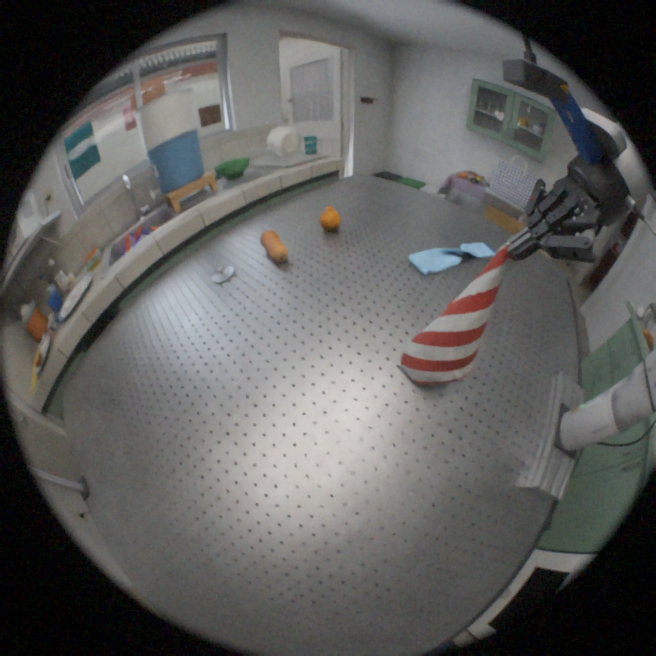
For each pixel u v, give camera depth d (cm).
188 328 44.1
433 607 9.6
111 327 44.1
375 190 91.3
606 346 64.9
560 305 50.0
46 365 20.5
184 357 39.6
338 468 28.9
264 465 28.6
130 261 47.1
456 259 57.7
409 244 62.8
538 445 26.8
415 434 31.8
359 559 19.1
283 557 18.8
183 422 31.4
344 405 35.2
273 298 49.2
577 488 35.8
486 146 131.8
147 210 74.2
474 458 28.2
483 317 23.5
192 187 64.1
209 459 28.0
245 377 37.7
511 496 22.1
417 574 16.0
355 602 12.9
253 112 82.9
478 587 10.4
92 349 38.6
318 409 34.7
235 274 54.7
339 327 44.4
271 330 44.3
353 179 102.1
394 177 211.0
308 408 34.8
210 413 33.1
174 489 23.1
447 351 28.5
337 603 12.8
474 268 57.3
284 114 208.0
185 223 58.7
